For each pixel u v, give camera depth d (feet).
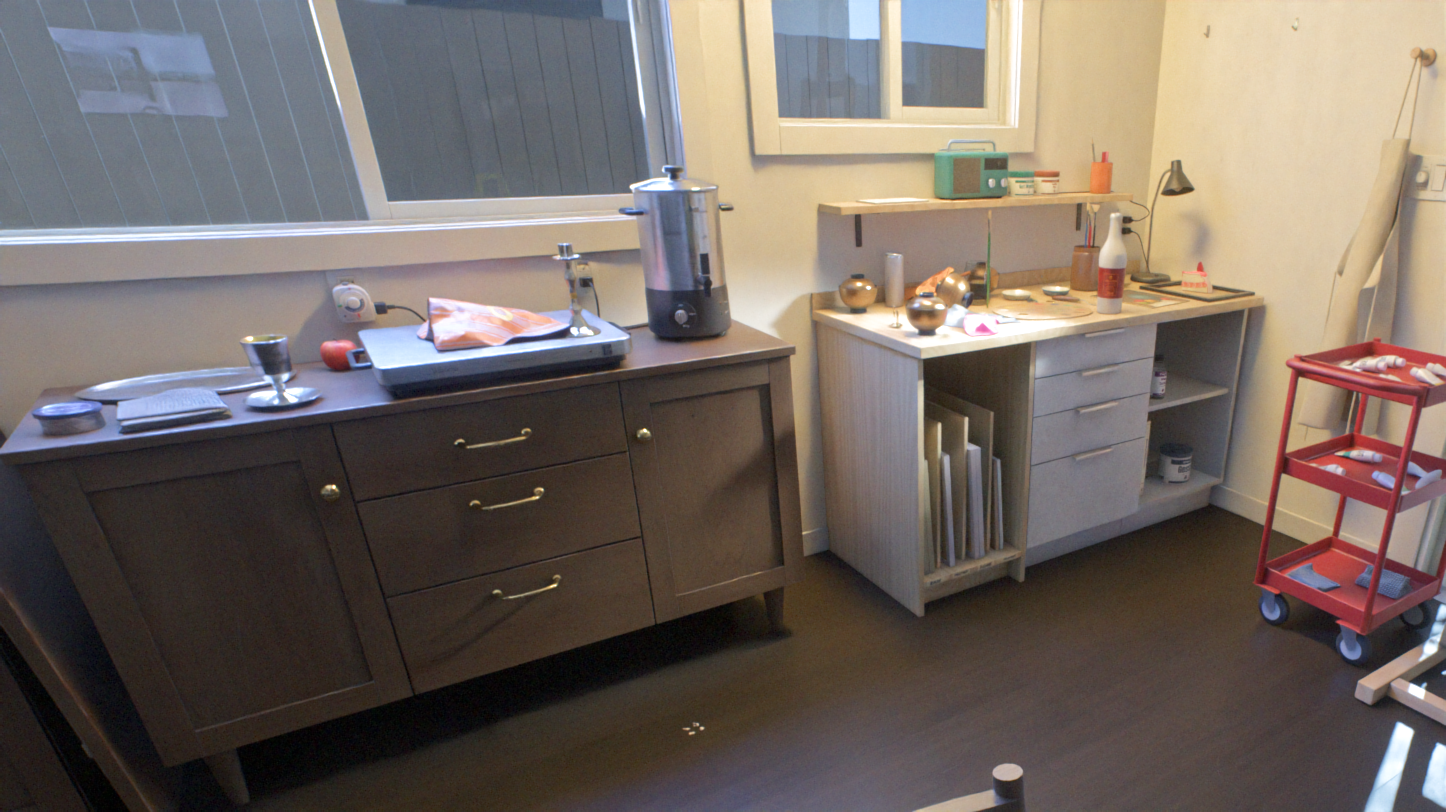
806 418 9.127
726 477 7.194
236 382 5.860
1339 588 8.250
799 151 8.029
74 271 5.586
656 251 6.821
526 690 7.348
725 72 7.462
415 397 5.649
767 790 6.305
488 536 6.225
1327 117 8.768
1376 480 7.729
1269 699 7.383
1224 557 9.802
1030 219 9.902
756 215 8.060
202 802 6.094
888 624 8.413
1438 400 6.849
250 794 6.171
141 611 5.238
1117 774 6.512
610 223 7.307
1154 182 10.692
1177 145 10.290
